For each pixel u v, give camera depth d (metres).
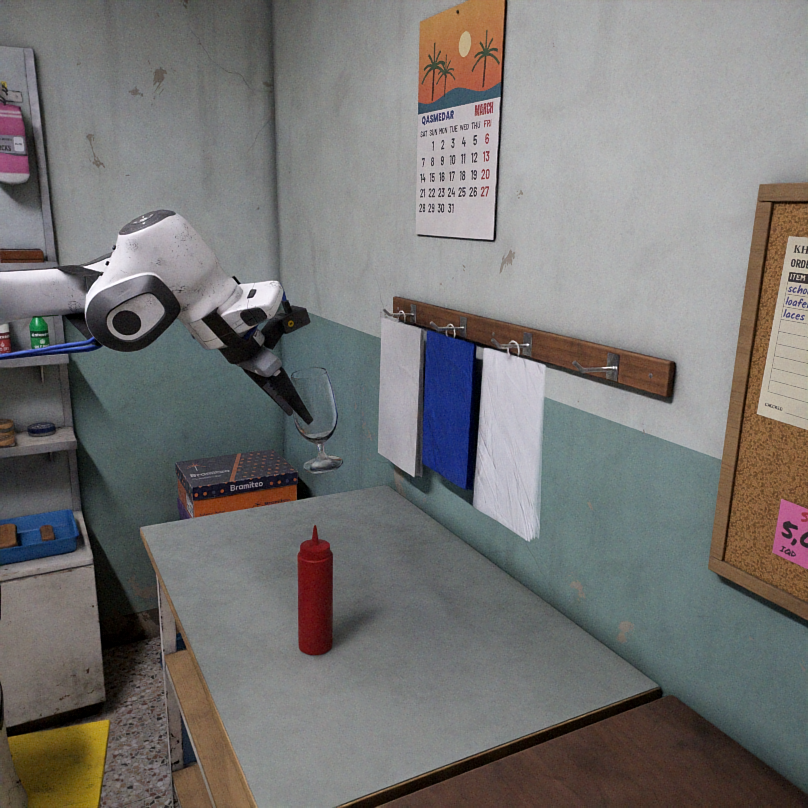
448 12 1.423
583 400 1.202
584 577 1.247
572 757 0.962
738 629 0.980
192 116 2.266
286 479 2.323
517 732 1.006
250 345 0.987
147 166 2.241
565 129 1.175
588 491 1.215
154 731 2.141
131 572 2.511
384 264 1.792
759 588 0.920
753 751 0.981
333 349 2.142
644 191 1.044
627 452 1.126
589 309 1.168
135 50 2.157
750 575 0.931
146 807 1.874
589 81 1.118
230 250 2.411
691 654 1.057
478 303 1.445
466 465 1.446
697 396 0.999
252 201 2.407
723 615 0.999
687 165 0.975
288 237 2.385
